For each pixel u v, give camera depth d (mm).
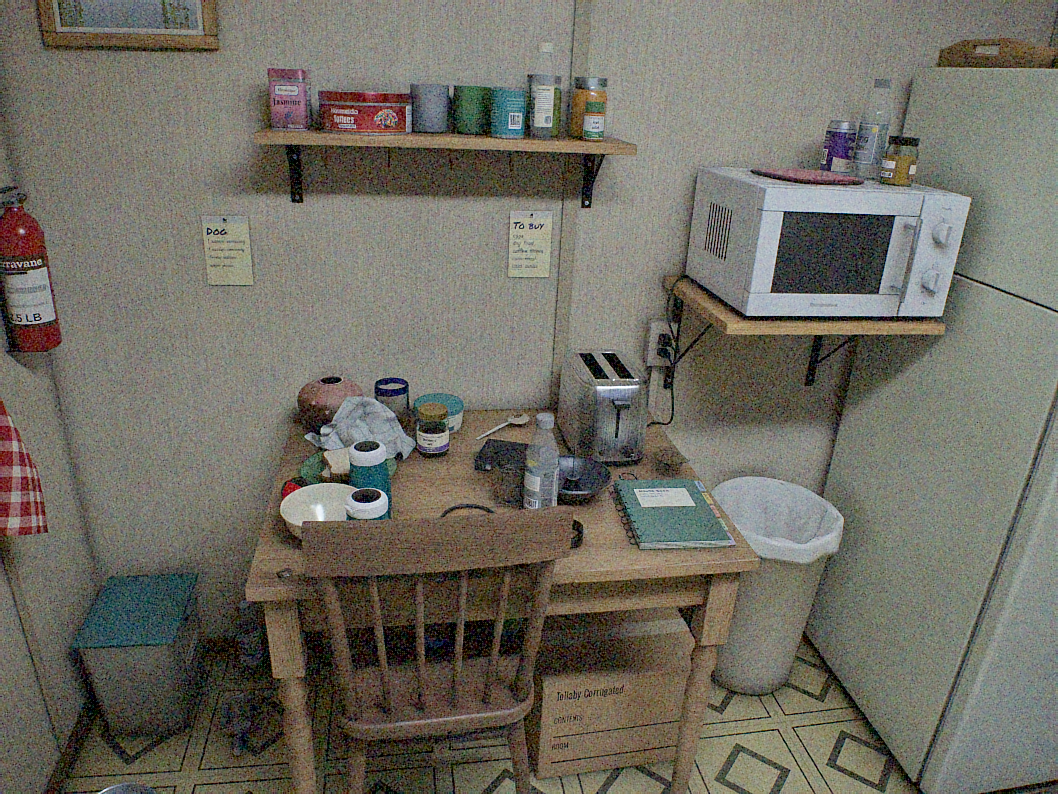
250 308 1736
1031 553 1421
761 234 1448
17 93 1483
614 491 1530
